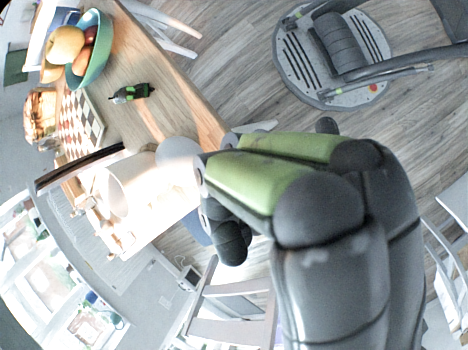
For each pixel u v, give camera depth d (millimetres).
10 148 489
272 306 395
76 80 186
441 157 637
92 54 134
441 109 521
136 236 400
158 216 327
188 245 1542
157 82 202
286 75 552
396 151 746
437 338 665
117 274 1171
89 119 255
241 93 848
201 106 206
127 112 237
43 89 217
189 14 654
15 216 498
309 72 524
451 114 496
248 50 727
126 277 1225
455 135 534
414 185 781
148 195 219
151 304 1360
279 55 520
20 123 601
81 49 129
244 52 736
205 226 63
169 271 1758
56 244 816
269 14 597
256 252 1342
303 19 422
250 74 789
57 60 96
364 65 376
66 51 98
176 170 186
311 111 803
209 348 1609
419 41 391
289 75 549
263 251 1318
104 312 947
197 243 1487
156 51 179
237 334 374
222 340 375
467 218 437
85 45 133
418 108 592
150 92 210
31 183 738
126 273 1251
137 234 393
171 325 1372
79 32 98
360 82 404
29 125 208
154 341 1112
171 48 591
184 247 1578
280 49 507
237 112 902
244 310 1927
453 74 367
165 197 296
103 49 149
